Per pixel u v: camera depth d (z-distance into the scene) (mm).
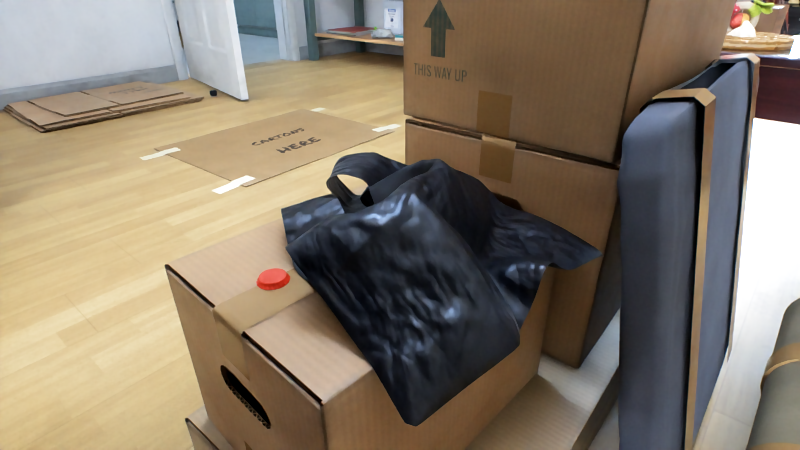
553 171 570
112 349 902
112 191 1552
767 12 1038
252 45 4568
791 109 851
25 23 2459
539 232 512
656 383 490
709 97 474
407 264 371
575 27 495
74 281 1102
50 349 903
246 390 535
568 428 574
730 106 585
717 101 523
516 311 430
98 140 2024
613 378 656
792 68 827
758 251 1192
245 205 1451
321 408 326
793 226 1305
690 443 631
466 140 634
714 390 803
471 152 635
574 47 503
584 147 534
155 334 938
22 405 787
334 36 3553
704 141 468
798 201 1444
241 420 481
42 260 1183
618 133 505
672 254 448
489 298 372
